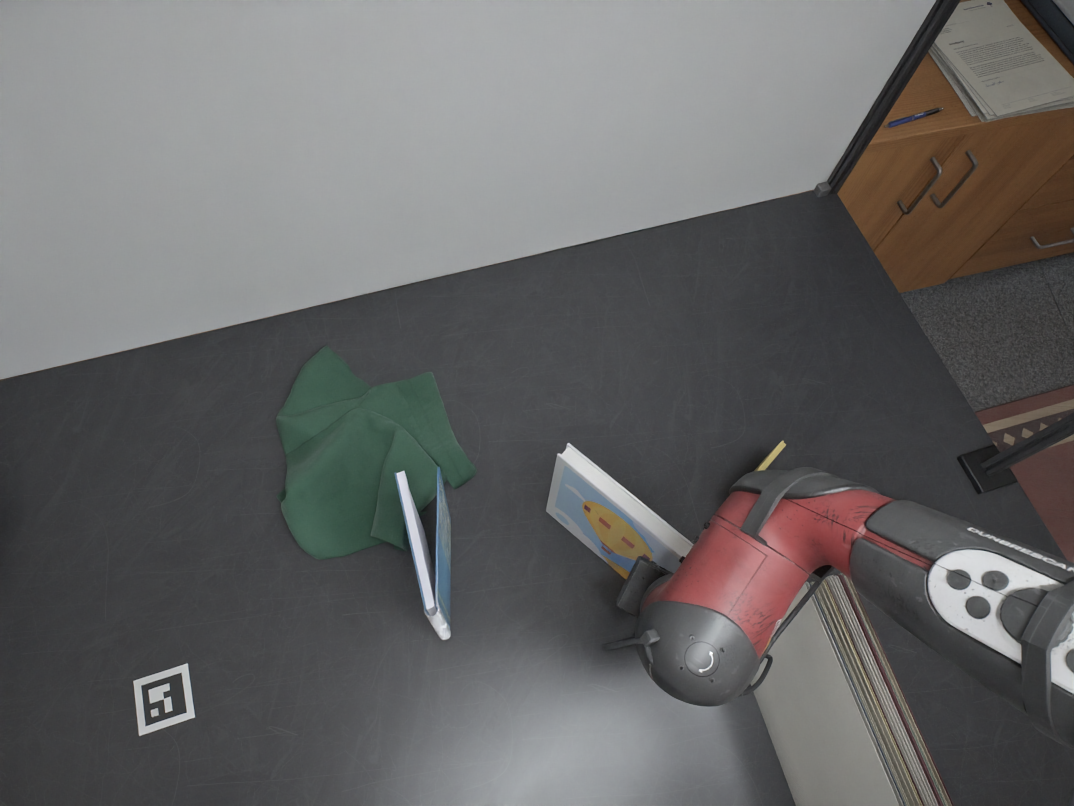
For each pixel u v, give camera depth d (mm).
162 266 915
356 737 843
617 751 847
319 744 838
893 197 1523
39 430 987
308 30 691
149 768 821
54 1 600
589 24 784
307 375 1012
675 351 1079
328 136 812
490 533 951
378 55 739
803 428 1034
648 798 828
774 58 917
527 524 958
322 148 824
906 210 1527
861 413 1048
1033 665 362
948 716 878
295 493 916
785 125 1045
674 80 898
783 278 1143
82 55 647
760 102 984
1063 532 1796
